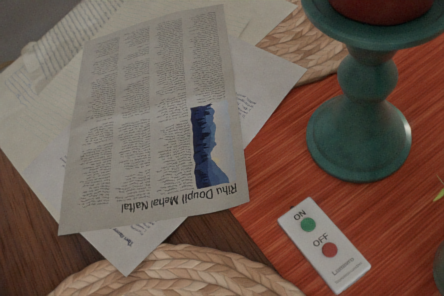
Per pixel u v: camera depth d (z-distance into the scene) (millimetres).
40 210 437
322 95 442
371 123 348
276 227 374
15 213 442
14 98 543
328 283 331
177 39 519
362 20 237
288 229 361
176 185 418
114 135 468
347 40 235
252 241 373
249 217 385
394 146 367
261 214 384
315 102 439
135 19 563
